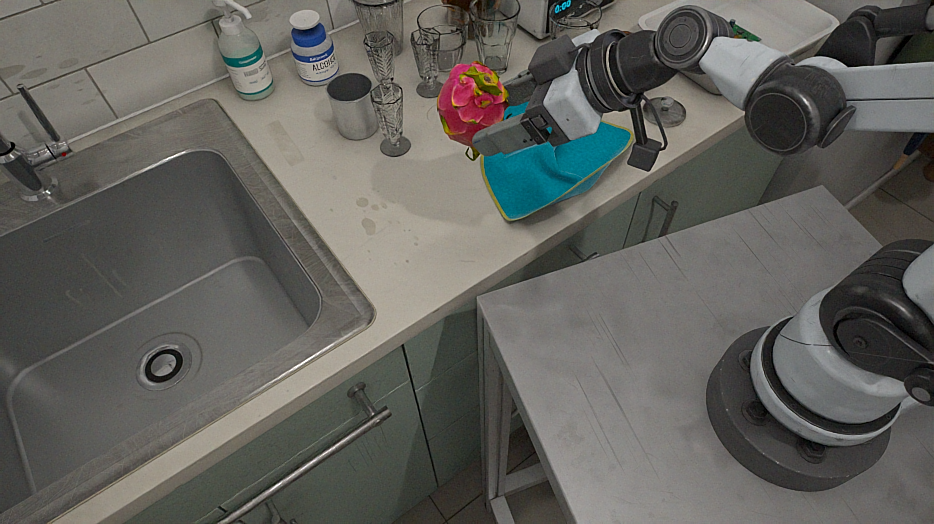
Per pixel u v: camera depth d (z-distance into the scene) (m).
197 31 0.947
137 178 0.898
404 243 0.803
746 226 0.754
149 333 1.020
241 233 1.063
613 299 0.696
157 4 0.886
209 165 0.944
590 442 0.598
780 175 1.331
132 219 0.934
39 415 0.938
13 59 0.822
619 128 0.922
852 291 0.421
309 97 0.988
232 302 1.053
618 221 0.966
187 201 0.973
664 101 0.919
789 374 0.505
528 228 0.813
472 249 0.794
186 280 1.071
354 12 1.096
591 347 0.660
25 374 0.981
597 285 0.708
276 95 0.993
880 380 0.451
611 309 0.688
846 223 0.753
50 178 0.873
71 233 0.889
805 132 0.401
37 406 0.947
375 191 0.860
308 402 0.703
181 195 0.960
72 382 0.970
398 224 0.823
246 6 0.970
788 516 0.553
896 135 1.673
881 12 0.395
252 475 0.781
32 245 0.865
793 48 0.957
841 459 0.538
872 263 0.438
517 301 0.698
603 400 0.624
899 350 0.402
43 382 0.972
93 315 1.000
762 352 0.541
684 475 0.577
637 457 0.588
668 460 0.586
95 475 0.630
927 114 0.367
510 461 1.521
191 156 0.926
